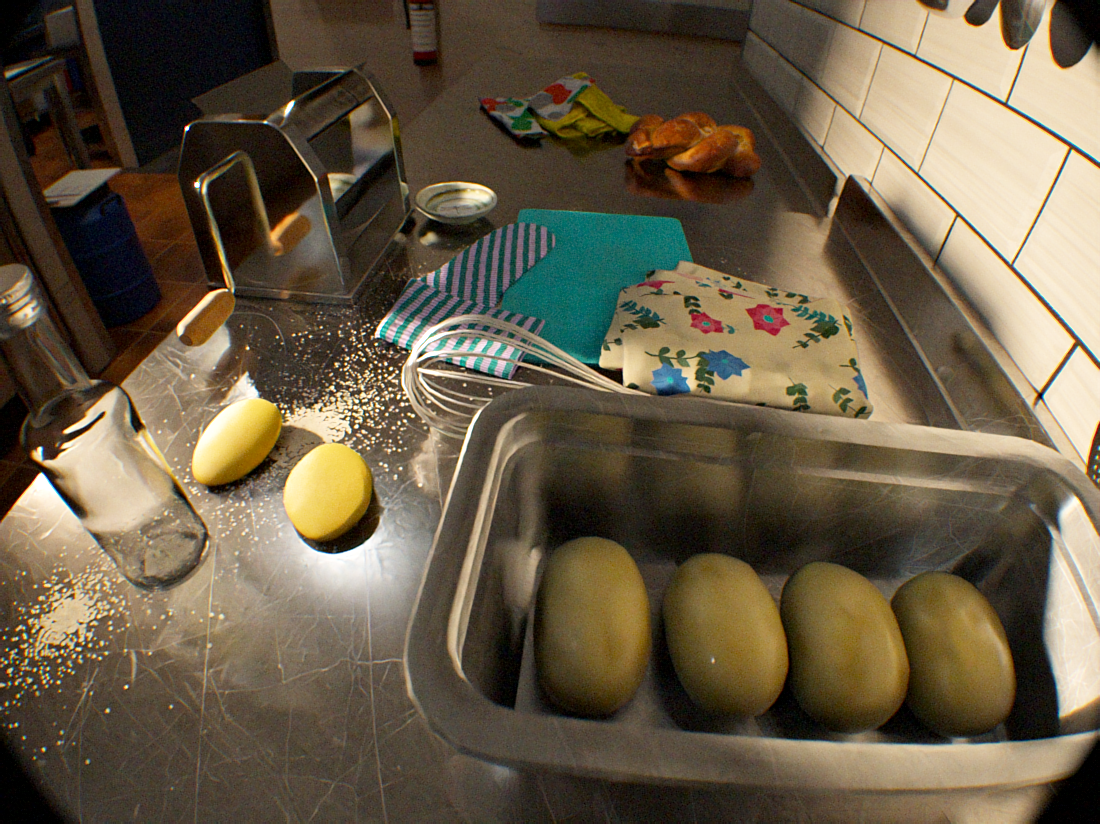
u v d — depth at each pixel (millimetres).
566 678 240
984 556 297
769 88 1127
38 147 3577
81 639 269
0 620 269
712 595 259
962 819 223
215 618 287
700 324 480
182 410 403
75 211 1685
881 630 247
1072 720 213
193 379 429
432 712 171
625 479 301
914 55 575
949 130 502
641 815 231
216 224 431
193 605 291
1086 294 330
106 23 2658
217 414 402
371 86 547
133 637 274
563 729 169
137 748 234
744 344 464
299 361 451
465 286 540
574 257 595
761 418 279
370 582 310
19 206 1369
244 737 244
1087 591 232
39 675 251
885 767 160
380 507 349
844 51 761
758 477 290
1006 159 418
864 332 523
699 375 426
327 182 451
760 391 419
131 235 1869
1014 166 408
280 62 530
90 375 1751
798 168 890
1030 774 154
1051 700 231
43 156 3411
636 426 282
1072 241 345
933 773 158
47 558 303
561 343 479
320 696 262
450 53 2487
